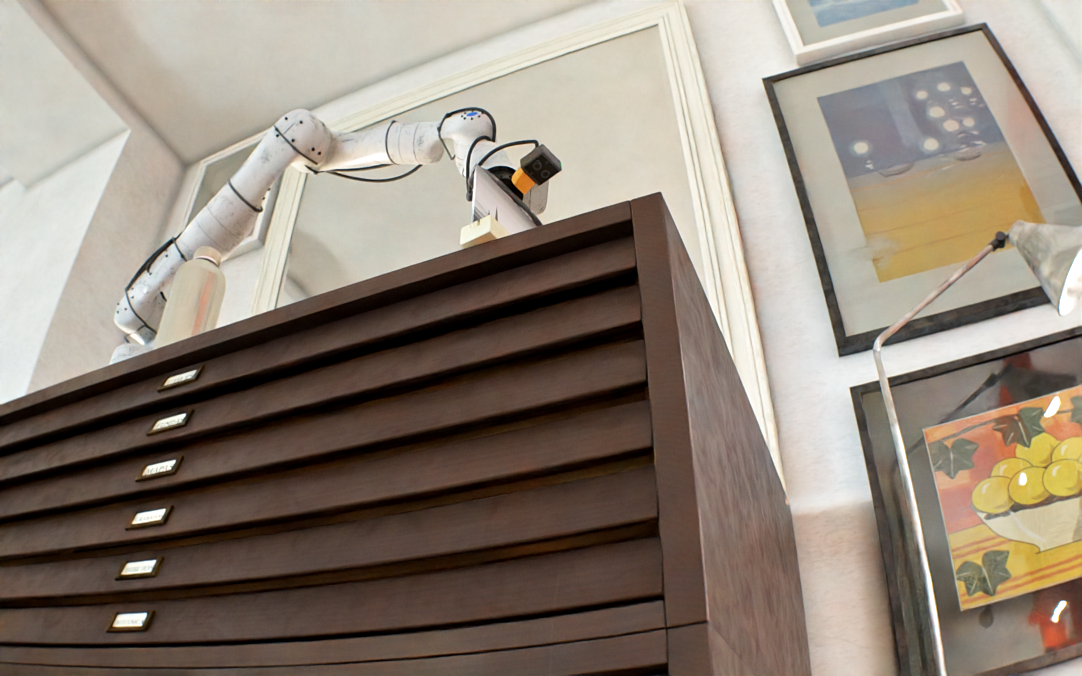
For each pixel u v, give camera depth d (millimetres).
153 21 2515
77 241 2472
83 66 2580
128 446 968
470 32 2617
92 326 2437
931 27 1882
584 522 674
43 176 2930
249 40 2608
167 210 2897
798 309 1637
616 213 839
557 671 605
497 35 2627
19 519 1185
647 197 834
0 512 1024
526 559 692
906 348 1490
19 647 854
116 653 787
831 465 1434
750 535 866
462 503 748
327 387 883
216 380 961
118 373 1055
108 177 2632
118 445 982
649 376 719
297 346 942
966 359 1385
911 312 1233
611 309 790
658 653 583
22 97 2615
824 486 1418
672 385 705
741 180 1881
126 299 1420
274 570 772
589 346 906
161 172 2902
